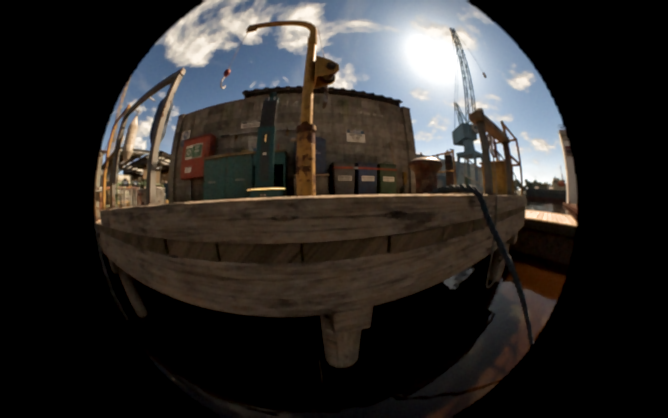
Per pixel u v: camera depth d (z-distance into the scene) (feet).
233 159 7.389
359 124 10.845
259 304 1.656
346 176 9.226
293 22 2.351
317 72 2.545
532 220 4.935
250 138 9.338
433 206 2.079
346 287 1.877
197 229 1.449
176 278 1.346
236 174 7.493
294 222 1.702
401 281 2.053
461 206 2.246
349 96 11.465
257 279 1.643
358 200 1.830
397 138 11.542
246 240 1.601
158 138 1.308
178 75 1.138
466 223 2.329
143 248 1.131
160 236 1.271
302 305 1.774
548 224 3.135
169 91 1.152
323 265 1.798
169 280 1.300
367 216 1.863
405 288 2.084
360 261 1.889
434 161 3.097
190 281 1.416
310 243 1.765
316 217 1.746
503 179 4.040
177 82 1.225
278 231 1.672
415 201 1.999
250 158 7.606
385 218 1.914
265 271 1.661
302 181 2.733
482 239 2.542
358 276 1.899
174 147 7.592
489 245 2.684
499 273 4.545
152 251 1.216
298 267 1.739
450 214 2.181
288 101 9.678
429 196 2.061
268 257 1.685
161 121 1.251
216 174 7.210
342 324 2.164
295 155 8.648
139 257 1.073
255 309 1.646
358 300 1.928
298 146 2.728
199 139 7.480
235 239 1.572
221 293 1.537
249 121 9.201
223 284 1.544
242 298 1.605
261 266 1.649
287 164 10.029
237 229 1.573
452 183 15.856
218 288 1.527
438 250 2.176
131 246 0.989
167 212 1.308
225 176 7.352
